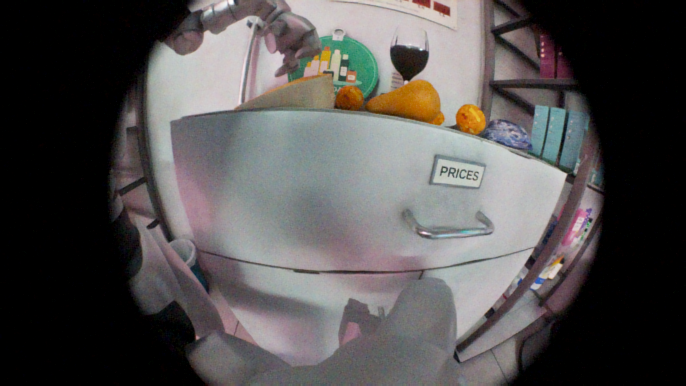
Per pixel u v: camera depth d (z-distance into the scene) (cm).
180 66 37.9
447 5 38.5
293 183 15.3
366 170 15.4
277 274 19.5
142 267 6.2
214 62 41.2
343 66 45.1
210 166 13.8
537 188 18.5
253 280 19.9
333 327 25.8
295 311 23.1
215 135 12.8
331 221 17.1
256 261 18.5
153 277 6.7
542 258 27.2
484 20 39.4
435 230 14.2
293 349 31.2
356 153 14.8
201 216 15.7
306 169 14.9
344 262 19.3
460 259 21.4
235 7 16.1
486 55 44.9
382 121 13.9
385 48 46.9
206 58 39.7
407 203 17.0
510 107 54.9
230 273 19.3
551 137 28.7
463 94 54.0
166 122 45.5
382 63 49.0
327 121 13.6
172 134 11.8
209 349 7.2
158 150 49.0
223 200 15.3
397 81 43.4
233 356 7.7
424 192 16.7
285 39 25.9
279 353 33.1
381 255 19.3
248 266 18.8
